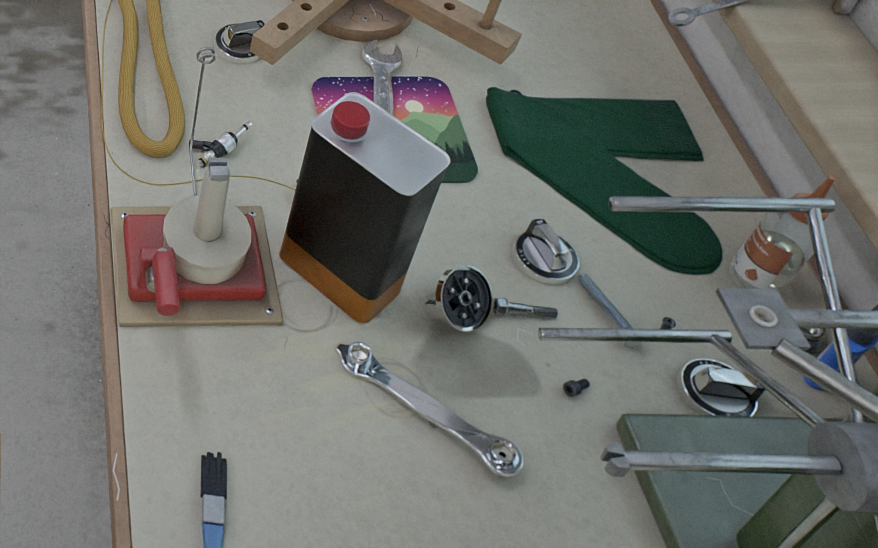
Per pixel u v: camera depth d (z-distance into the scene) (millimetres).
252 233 1155
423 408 1054
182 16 1415
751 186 1269
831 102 1187
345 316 1129
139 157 1256
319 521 991
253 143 1277
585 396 1086
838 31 1259
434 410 1053
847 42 1248
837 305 820
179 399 1060
